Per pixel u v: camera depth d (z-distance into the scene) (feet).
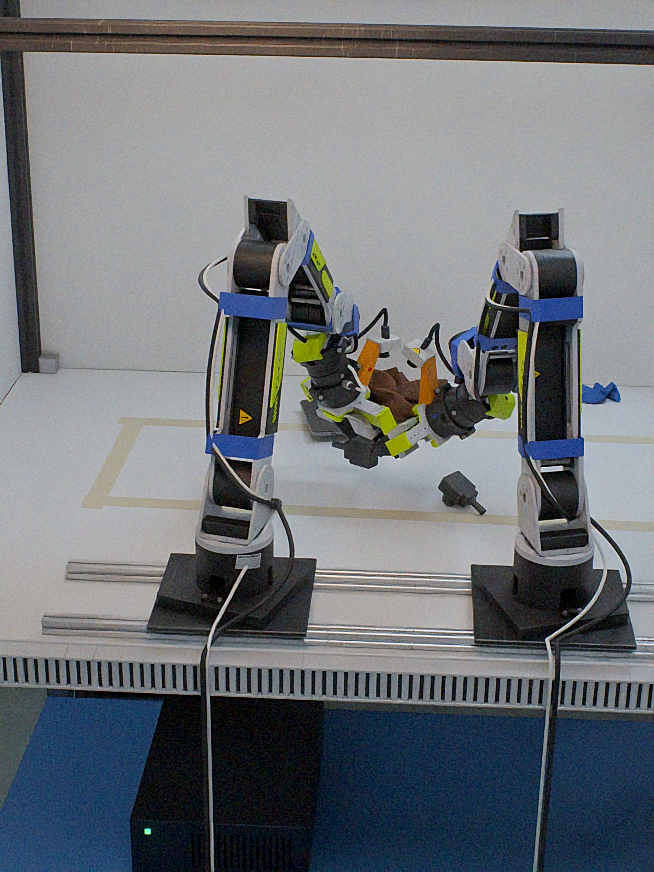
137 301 8.527
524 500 6.004
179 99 8.075
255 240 5.952
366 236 8.305
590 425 8.025
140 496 7.181
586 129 8.010
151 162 8.216
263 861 7.780
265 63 7.976
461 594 6.357
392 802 8.445
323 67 7.966
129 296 8.518
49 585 6.387
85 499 7.142
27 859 7.959
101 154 8.215
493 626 5.949
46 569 6.514
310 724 8.524
